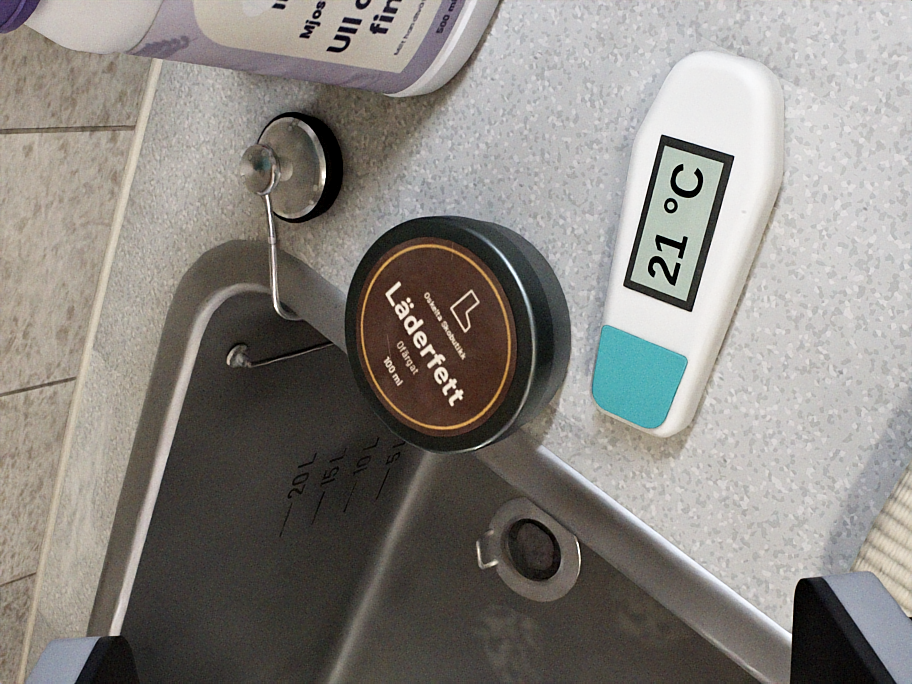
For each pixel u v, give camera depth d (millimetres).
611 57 348
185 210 492
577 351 375
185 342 505
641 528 368
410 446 726
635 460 367
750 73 301
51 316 528
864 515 320
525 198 377
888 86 295
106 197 512
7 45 423
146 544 566
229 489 593
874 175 302
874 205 304
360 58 339
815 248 317
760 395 335
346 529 728
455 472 732
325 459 653
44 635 647
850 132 304
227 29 292
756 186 306
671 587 364
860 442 318
